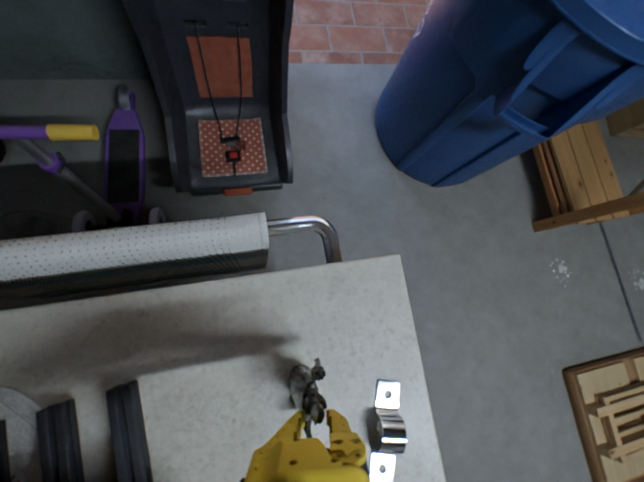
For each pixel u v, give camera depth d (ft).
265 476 0.535
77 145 3.742
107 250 1.159
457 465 3.858
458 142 3.458
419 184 4.589
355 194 4.347
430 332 4.147
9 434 0.902
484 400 4.102
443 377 4.055
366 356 1.163
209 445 1.003
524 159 5.089
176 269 1.660
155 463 0.965
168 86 3.167
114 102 3.939
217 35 3.047
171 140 3.257
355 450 0.567
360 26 4.980
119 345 1.011
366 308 1.201
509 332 4.382
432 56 3.056
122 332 1.020
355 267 1.227
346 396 1.119
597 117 2.737
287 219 1.353
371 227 4.292
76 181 2.527
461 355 4.168
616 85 2.157
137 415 0.932
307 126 4.417
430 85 3.211
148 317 1.045
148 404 0.993
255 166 3.678
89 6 3.044
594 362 4.514
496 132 3.110
